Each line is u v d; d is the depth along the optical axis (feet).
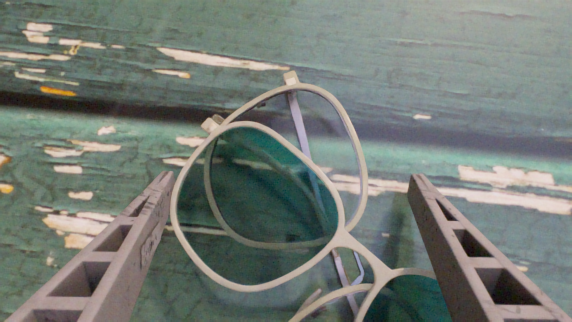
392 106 0.497
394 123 0.493
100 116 0.511
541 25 0.509
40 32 0.538
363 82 0.505
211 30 0.528
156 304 0.464
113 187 0.493
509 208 0.467
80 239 0.482
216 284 0.465
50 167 0.501
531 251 0.457
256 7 0.532
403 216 0.471
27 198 0.495
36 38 0.537
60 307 0.280
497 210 0.467
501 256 0.323
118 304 0.311
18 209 0.493
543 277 0.451
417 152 0.485
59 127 0.511
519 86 0.495
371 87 0.503
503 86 0.496
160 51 0.525
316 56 0.514
